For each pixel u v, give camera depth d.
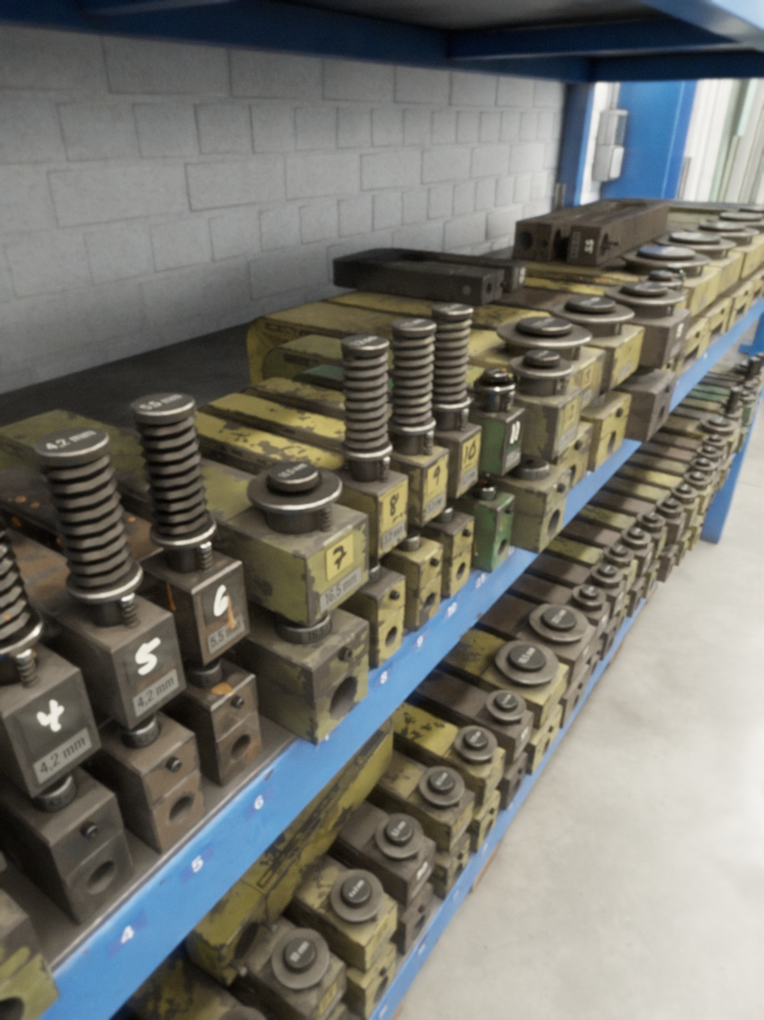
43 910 0.305
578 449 0.616
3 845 0.318
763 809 1.388
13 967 0.249
